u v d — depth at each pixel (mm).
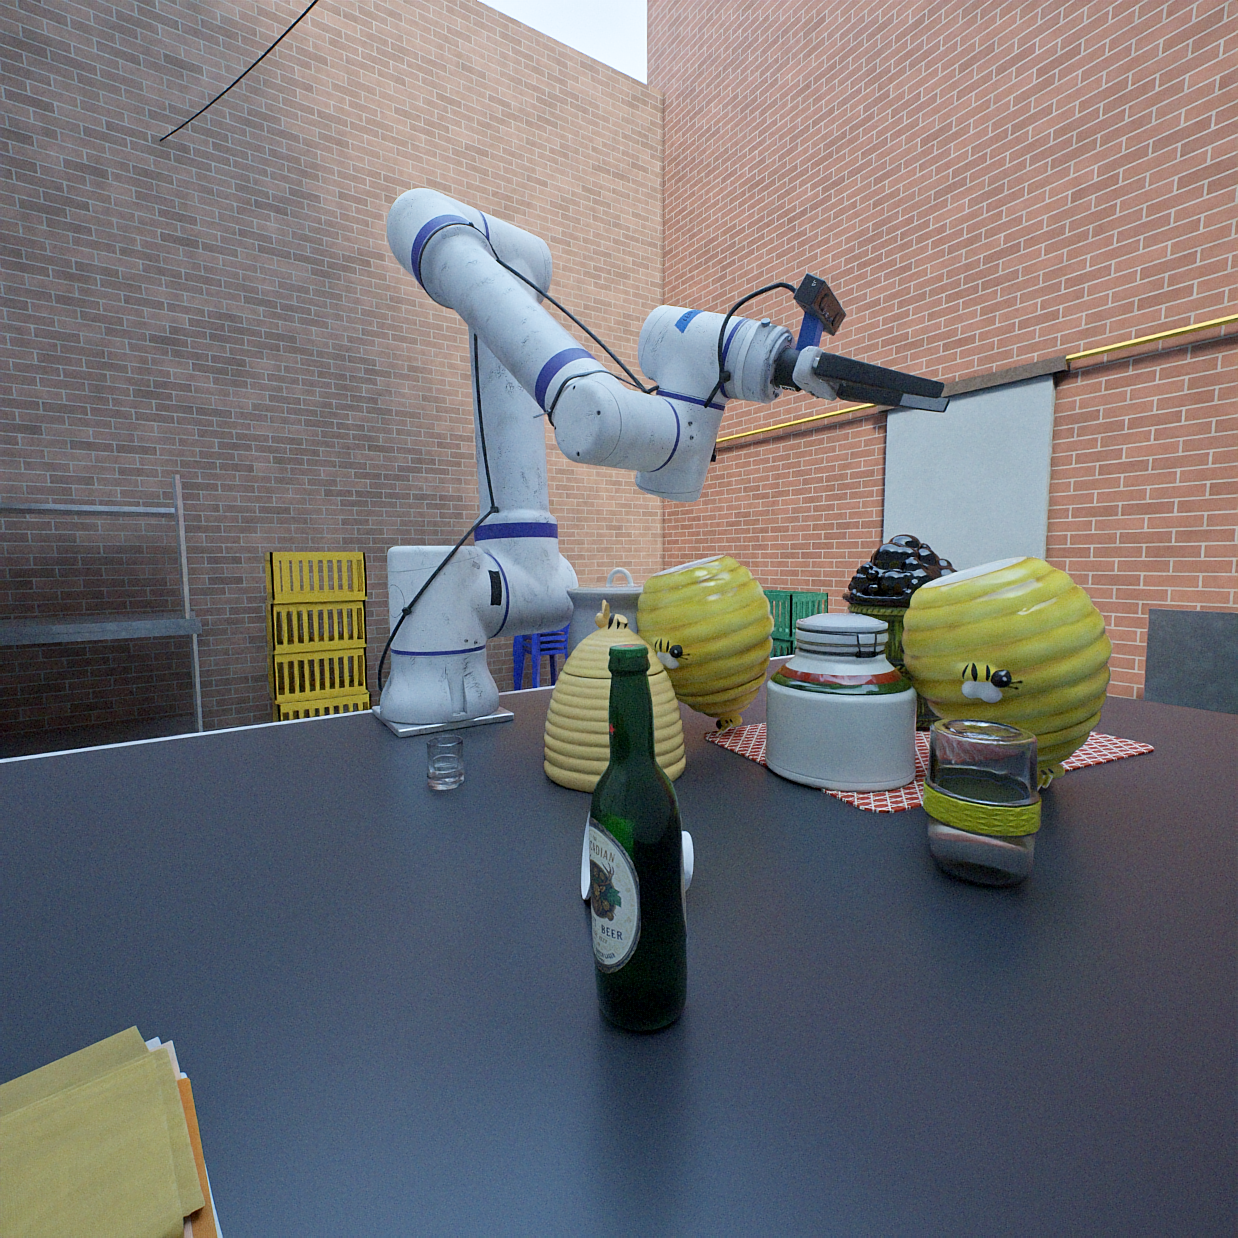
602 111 5431
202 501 4095
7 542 3636
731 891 534
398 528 4750
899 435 3968
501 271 956
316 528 4454
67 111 3667
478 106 4872
